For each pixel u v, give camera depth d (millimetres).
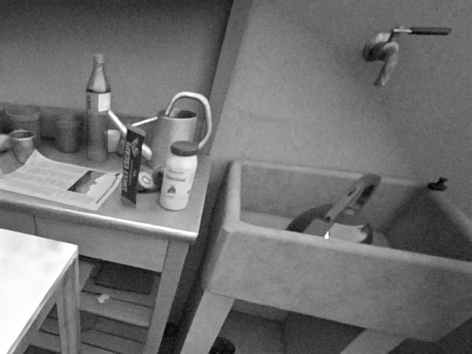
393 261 596
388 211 874
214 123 862
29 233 813
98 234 740
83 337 1251
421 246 760
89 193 749
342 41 710
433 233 735
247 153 930
